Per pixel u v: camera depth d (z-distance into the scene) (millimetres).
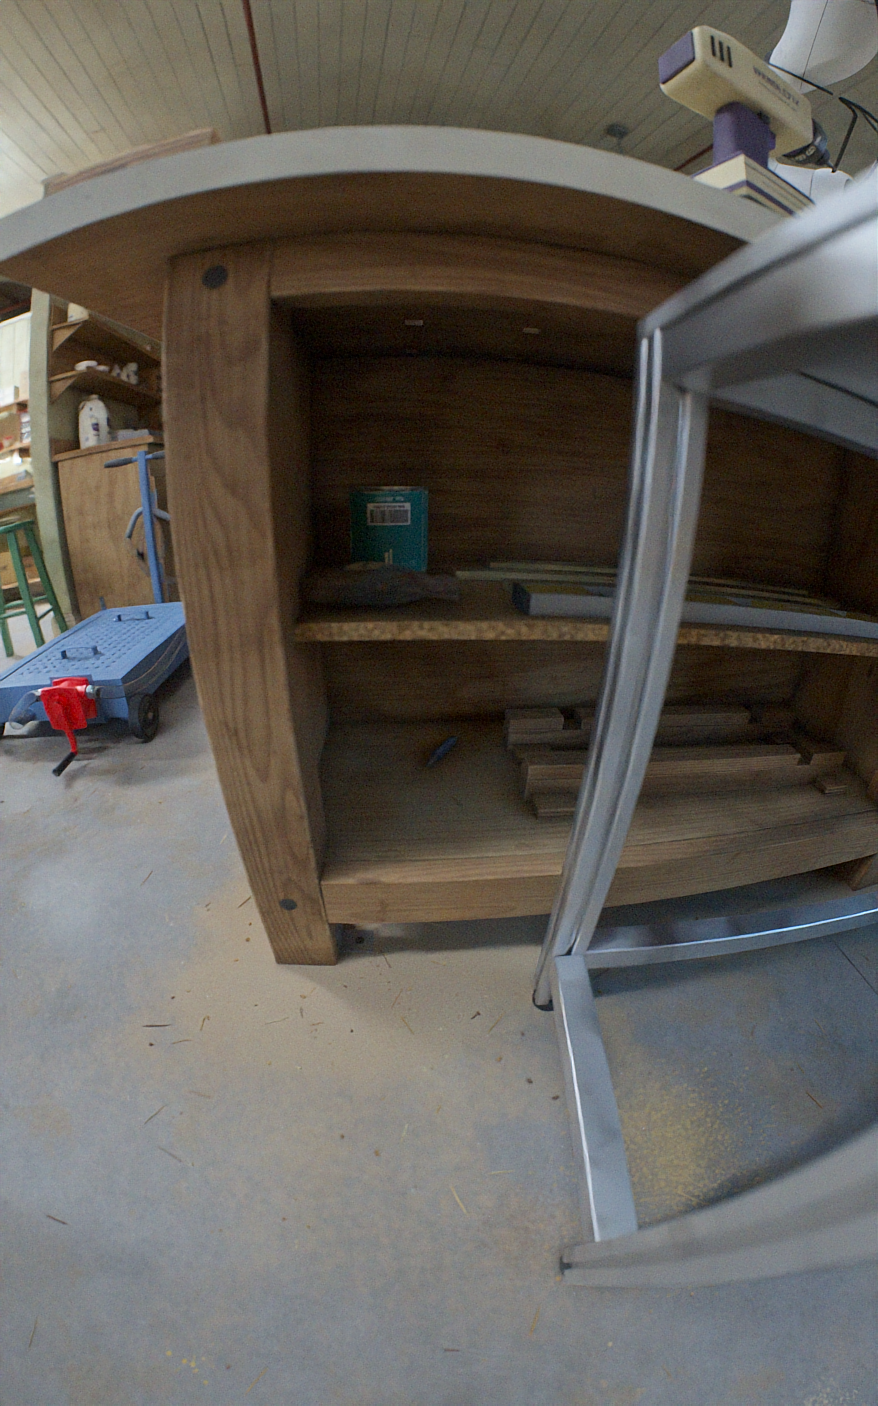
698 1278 108
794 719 938
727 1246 110
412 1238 308
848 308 87
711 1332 173
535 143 162
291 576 430
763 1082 429
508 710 813
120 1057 447
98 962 569
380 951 652
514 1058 506
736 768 693
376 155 164
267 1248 279
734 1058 470
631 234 227
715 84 141
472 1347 197
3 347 2117
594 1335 197
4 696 1029
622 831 412
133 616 1607
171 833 848
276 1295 233
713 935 508
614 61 864
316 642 761
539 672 876
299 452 579
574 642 853
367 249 258
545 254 266
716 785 705
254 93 1090
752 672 910
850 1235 58
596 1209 253
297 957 610
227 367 292
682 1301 212
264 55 828
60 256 179
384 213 225
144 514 1591
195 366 288
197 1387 127
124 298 288
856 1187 67
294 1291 240
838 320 94
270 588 380
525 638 467
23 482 2204
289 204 200
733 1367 134
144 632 1418
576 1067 378
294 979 599
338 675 848
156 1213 284
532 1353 188
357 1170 375
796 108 142
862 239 67
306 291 271
